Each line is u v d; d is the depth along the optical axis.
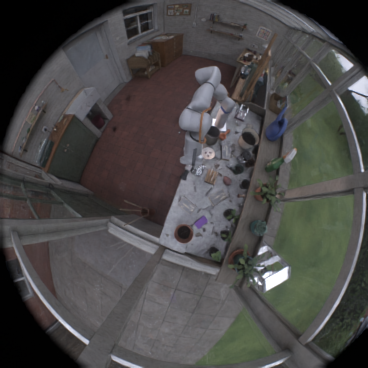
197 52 2.098
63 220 0.447
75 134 1.128
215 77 0.369
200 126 0.347
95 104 1.278
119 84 1.914
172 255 1.026
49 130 0.737
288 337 0.197
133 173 1.806
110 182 1.745
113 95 1.874
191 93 2.064
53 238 0.339
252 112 1.138
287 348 0.153
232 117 1.097
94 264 1.557
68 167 1.234
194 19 0.860
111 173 1.758
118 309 0.236
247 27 0.881
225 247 0.976
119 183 1.764
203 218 0.948
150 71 1.940
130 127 1.861
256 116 1.138
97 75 1.140
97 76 1.161
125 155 1.812
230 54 1.952
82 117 1.093
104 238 1.647
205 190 0.998
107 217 0.995
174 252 1.031
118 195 1.747
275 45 1.129
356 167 0.221
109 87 1.699
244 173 1.051
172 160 1.896
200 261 0.842
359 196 0.201
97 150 1.749
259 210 0.689
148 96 1.957
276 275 1.160
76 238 1.546
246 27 0.890
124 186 1.771
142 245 1.039
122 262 1.650
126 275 1.633
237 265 0.530
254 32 0.977
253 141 1.018
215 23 0.961
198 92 0.355
